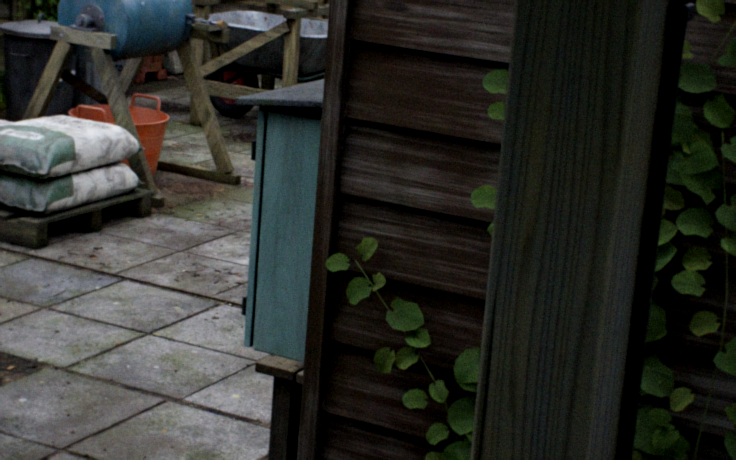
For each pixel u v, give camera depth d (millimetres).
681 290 2139
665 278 2216
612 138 911
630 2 892
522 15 923
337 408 2493
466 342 2372
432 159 2348
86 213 6974
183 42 7982
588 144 918
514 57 929
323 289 2450
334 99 2382
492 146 2304
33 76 8774
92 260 6581
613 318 947
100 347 5579
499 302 962
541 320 951
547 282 945
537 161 934
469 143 2320
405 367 2371
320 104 2492
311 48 9193
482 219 2319
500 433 977
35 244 6666
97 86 9240
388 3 2335
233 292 6302
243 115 9856
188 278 6437
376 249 2414
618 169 913
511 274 955
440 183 2345
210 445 4809
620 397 987
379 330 2436
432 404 2418
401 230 2393
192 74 8047
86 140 6895
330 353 2492
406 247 2391
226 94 9270
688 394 2171
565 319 944
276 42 9240
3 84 9898
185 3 7885
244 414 5072
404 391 2438
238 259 6760
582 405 949
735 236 2103
